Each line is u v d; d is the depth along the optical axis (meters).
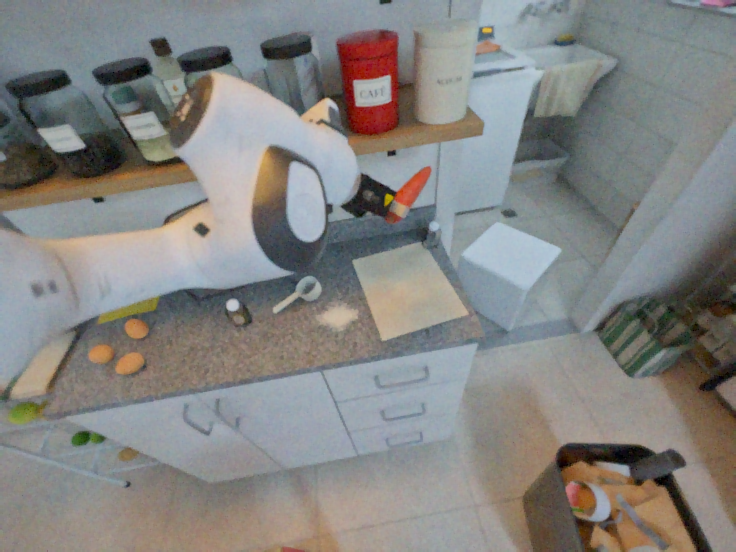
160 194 0.816
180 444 0.951
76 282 0.235
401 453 1.390
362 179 0.408
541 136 2.802
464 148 2.051
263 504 1.311
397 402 0.959
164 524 1.297
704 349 1.575
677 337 1.407
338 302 0.827
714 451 1.291
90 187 0.529
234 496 1.340
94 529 1.307
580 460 1.000
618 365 1.561
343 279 0.879
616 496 0.832
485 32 2.087
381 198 0.453
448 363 0.822
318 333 0.768
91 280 0.247
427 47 0.485
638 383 1.496
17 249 0.167
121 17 0.569
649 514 0.810
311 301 0.837
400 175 0.875
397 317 0.773
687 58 1.606
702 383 1.398
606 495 0.850
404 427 1.134
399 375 0.831
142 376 0.734
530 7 2.097
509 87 1.821
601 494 0.814
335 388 0.831
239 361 0.737
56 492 1.412
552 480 0.928
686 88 1.634
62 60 0.600
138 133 0.501
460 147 0.829
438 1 0.617
